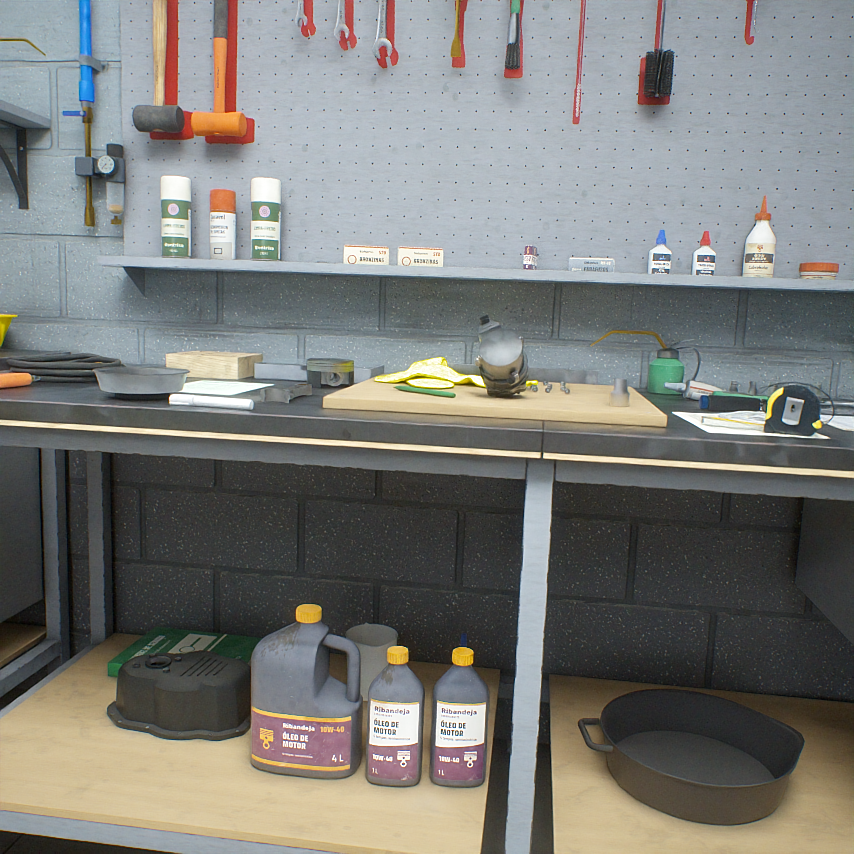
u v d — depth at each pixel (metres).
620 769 1.465
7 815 1.370
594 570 1.906
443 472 1.187
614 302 1.816
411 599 1.977
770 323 1.777
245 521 2.006
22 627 2.082
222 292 1.935
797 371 1.784
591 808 1.413
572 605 1.925
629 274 1.667
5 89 1.933
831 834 1.367
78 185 1.943
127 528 2.050
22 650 1.966
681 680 1.915
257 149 1.853
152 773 1.465
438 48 1.770
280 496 1.988
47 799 1.378
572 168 1.768
